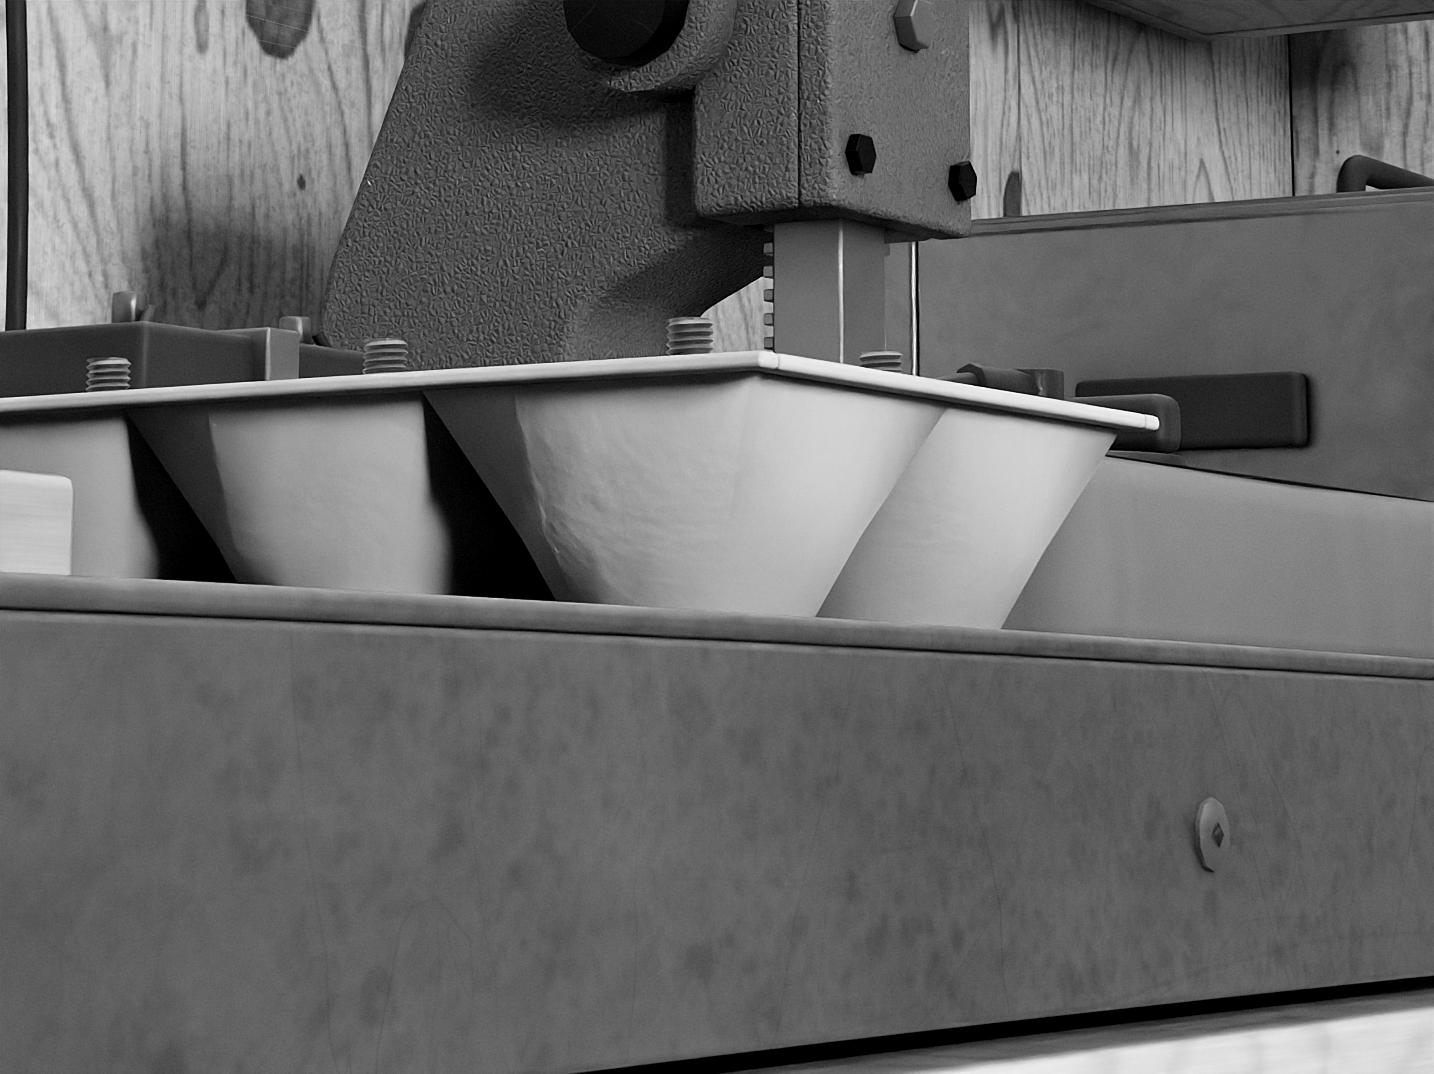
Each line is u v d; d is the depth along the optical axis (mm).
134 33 1332
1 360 853
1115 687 479
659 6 1022
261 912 334
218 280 1358
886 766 429
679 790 392
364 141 1439
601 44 1031
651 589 452
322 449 475
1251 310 1569
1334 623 704
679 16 1028
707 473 446
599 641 383
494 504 481
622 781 384
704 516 449
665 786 390
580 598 458
